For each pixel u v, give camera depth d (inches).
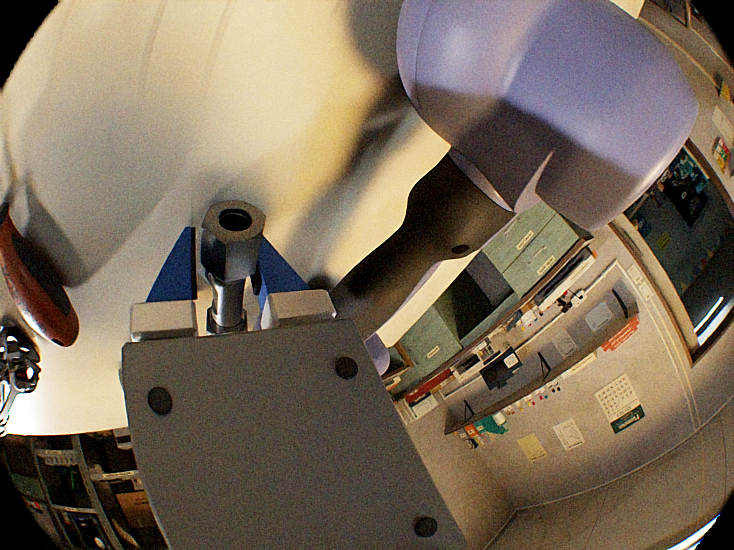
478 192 2.98
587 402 59.45
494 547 60.03
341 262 7.10
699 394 26.86
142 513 29.05
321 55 2.82
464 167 2.96
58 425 3.85
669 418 34.96
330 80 3.21
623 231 52.36
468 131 2.45
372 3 2.38
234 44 2.10
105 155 1.98
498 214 3.20
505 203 3.05
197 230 3.93
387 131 4.52
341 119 3.87
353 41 2.82
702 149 22.07
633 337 48.68
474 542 62.83
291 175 4.25
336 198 5.24
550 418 69.26
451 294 76.74
